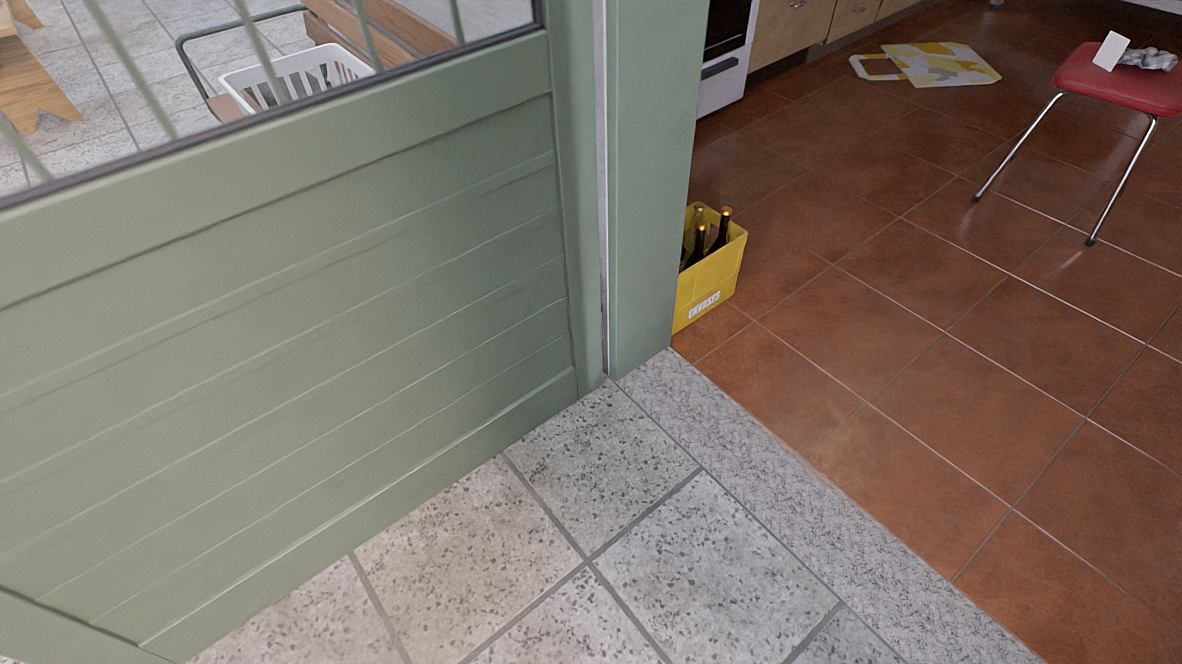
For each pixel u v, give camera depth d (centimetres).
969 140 233.2
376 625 119.6
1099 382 154.4
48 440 74.2
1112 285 177.8
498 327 117.7
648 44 95.7
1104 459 139.7
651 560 126.8
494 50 80.7
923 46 287.8
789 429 147.5
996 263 185.7
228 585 111.2
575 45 88.5
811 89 264.7
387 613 121.1
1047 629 115.7
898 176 218.4
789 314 173.6
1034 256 187.4
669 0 93.2
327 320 90.3
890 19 306.3
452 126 83.4
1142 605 118.3
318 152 73.5
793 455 142.6
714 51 218.8
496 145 91.5
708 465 141.4
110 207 62.9
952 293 177.4
